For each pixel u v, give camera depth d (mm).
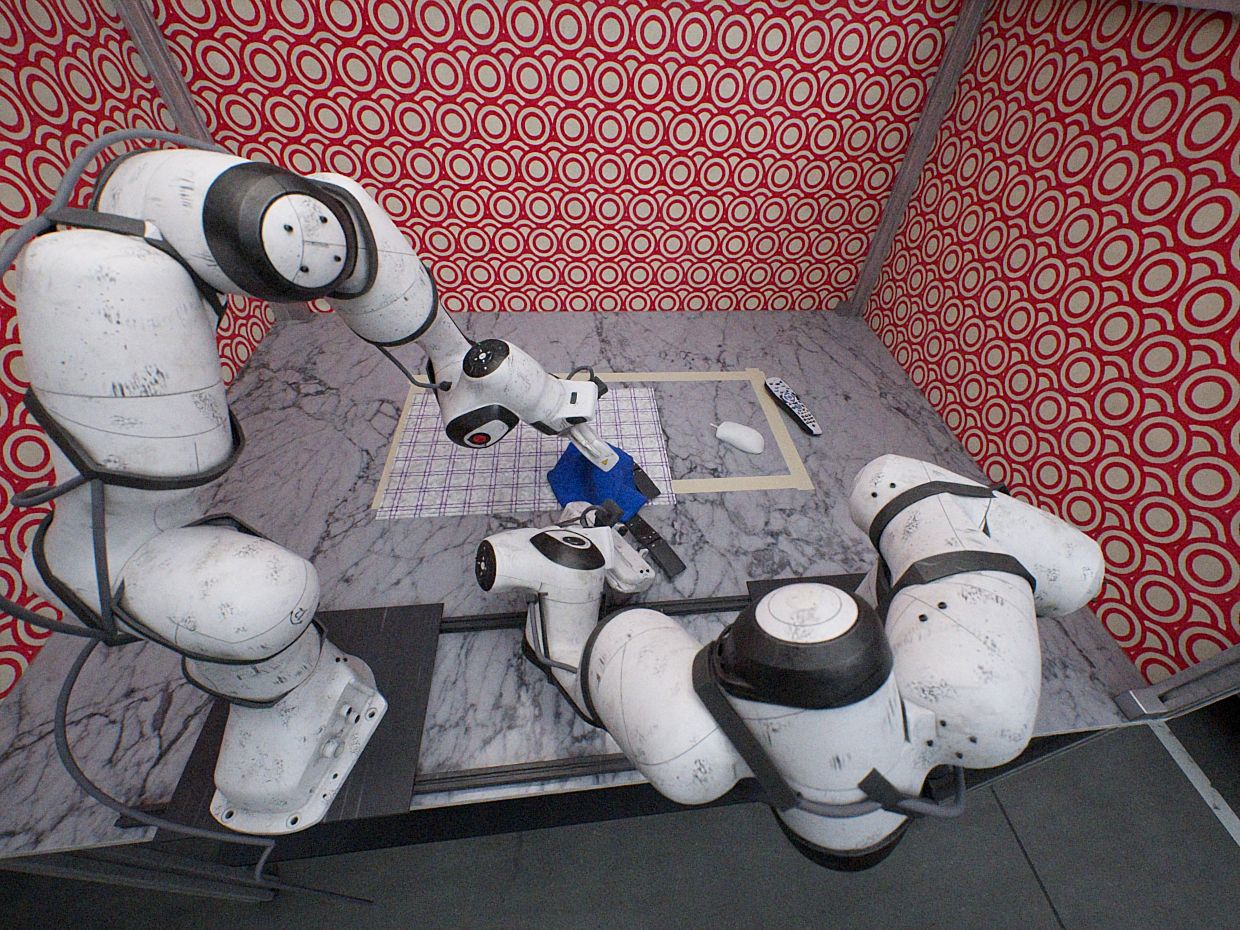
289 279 398
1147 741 1603
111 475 374
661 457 1135
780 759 343
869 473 587
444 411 761
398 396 1231
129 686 747
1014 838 1404
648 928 1233
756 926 1247
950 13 1128
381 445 1115
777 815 389
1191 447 767
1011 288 1070
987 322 1136
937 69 1201
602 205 1337
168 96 1051
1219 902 1333
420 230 1331
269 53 1049
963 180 1188
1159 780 1527
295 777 605
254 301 1328
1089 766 1542
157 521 458
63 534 409
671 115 1208
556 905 1252
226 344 1215
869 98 1229
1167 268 788
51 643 783
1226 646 735
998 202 1093
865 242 1493
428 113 1152
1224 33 708
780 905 1277
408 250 553
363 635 794
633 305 1556
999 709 332
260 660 466
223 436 439
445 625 819
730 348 1461
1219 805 1489
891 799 324
